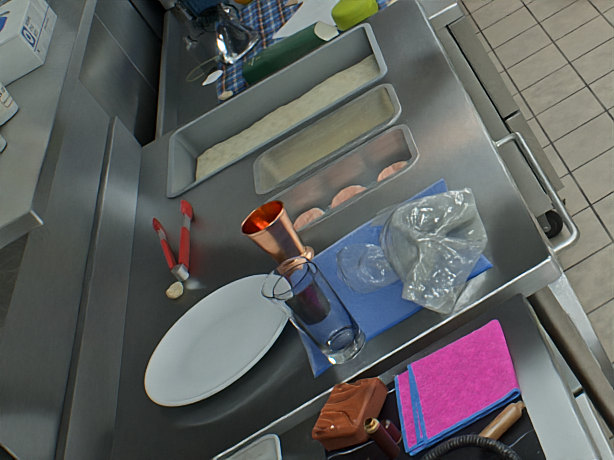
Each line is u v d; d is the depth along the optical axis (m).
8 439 1.496
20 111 1.689
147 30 3.443
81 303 1.912
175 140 2.570
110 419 1.754
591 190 3.304
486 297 1.611
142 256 2.180
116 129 2.523
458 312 1.610
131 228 2.278
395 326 1.647
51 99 1.669
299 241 1.888
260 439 1.518
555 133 3.642
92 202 2.207
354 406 1.465
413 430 1.431
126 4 3.381
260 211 1.895
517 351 1.472
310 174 2.146
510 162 2.986
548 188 1.786
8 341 1.631
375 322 1.674
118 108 2.779
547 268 1.620
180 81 3.163
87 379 1.755
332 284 1.807
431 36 2.410
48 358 1.712
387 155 2.151
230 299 1.884
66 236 2.010
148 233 2.248
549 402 1.372
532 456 1.313
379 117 2.334
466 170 1.909
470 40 2.814
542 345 1.460
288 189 2.128
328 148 2.328
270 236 1.839
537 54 4.133
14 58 1.816
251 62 2.894
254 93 2.609
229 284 1.898
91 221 2.152
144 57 3.247
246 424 1.616
